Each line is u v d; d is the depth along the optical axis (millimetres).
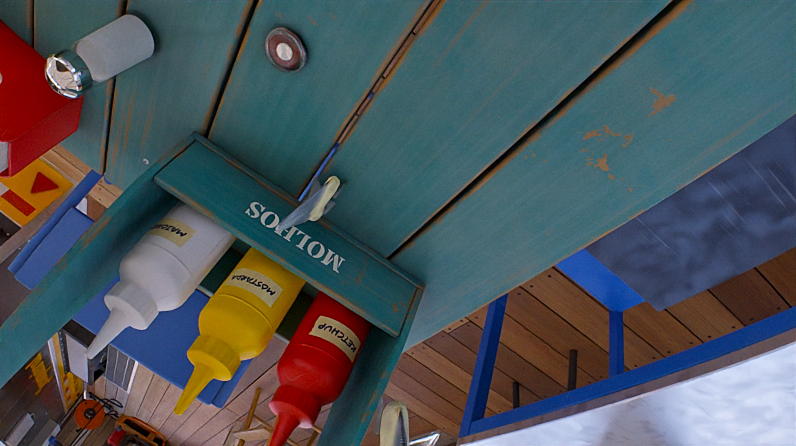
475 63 277
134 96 391
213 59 338
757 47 217
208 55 337
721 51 225
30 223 1756
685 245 786
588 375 1637
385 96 312
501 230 357
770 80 224
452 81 289
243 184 389
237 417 3318
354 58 301
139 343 706
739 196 692
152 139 421
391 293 404
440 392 2063
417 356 1924
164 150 426
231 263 470
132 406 4348
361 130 337
